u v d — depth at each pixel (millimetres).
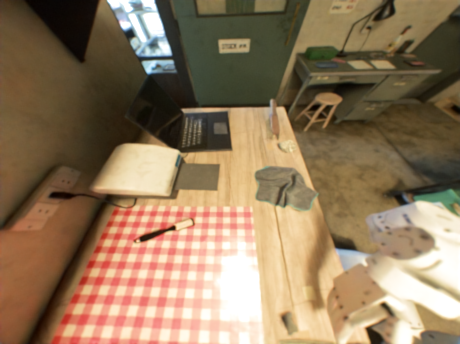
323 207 1266
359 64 1310
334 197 1315
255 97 1709
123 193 388
